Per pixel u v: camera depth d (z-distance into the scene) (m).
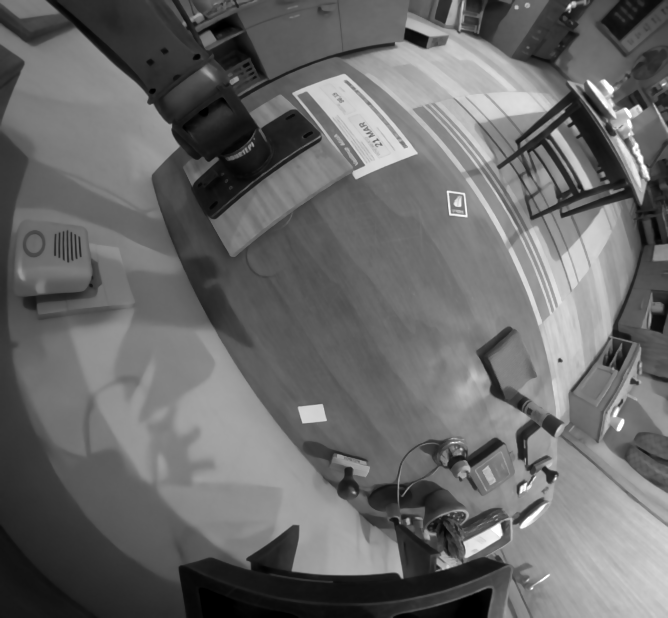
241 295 0.285
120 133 0.189
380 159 0.255
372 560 0.222
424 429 0.285
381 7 0.385
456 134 0.940
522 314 0.261
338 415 0.291
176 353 0.205
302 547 0.165
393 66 0.905
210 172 0.248
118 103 0.158
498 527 0.290
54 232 0.059
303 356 0.286
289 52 0.714
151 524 0.067
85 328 0.106
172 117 0.096
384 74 0.922
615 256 0.871
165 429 0.142
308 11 0.380
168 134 0.412
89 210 0.130
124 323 0.154
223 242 0.265
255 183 0.251
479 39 0.702
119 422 0.103
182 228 0.282
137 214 0.223
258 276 0.281
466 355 0.272
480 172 0.956
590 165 0.453
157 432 0.133
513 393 0.260
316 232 0.271
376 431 0.290
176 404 0.170
